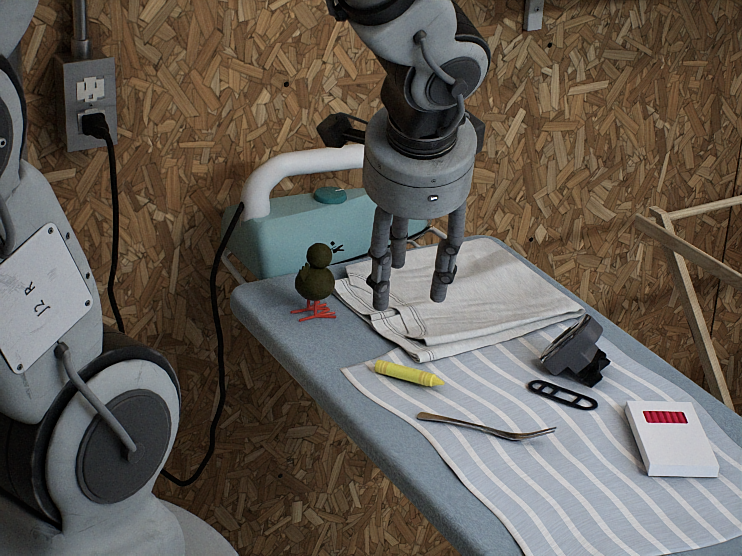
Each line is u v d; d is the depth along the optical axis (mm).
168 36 1865
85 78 1784
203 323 2069
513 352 1730
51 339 1003
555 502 1477
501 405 1630
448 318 1781
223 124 1954
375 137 1376
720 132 2389
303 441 2243
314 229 1902
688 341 2559
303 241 1894
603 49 2204
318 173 2057
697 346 1970
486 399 1640
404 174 1352
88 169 1889
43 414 1023
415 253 1909
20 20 908
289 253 1886
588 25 2172
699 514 1469
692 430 1574
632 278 2431
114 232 1793
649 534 1435
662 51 2260
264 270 1875
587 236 2345
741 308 2589
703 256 1891
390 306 1802
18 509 1081
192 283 2033
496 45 2109
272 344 1745
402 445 1556
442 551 2485
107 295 1978
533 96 2179
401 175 1354
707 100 2346
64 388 1029
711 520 1460
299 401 2207
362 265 1878
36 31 1781
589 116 2245
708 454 1535
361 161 1927
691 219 2439
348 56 2002
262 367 2149
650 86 2278
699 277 2506
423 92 1278
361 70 2020
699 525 1451
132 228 1954
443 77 1259
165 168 1941
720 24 2293
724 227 2484
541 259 2319
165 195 1957
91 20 1808
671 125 2332
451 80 1268
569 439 1572
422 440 1566
